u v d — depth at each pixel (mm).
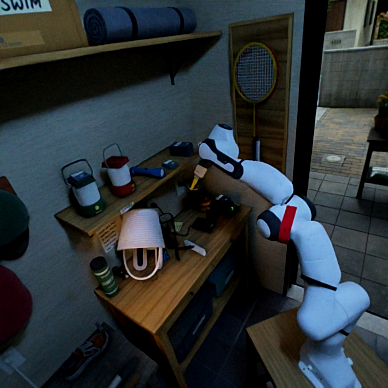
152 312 1078
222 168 946
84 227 881
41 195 930
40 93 856
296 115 1227
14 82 787
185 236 1473
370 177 2730
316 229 736
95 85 1015
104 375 1094
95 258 1112
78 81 955
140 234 1142
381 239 2323
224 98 1402
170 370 1277
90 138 1047
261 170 859
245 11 1119
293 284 2049
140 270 1294
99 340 1185
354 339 1002
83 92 980
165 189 1523
